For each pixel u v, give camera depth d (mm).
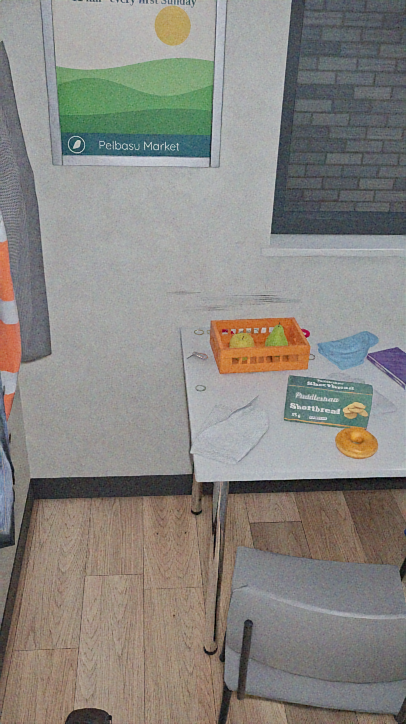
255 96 1881
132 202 2006
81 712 1675
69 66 1801
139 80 1833
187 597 2193
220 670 1976
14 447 2200
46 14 1727
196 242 2085
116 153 1926
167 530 2440
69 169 1942
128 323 2209
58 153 1905
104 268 2105
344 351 2103
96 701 1882
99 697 1892
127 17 1753
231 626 1300
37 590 2195
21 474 2320
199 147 1936
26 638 2043
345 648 1236
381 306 2252
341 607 1620
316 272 2170
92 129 1887
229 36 1799
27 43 1768
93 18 1748
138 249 2082
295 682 1454
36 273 1612
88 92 1838
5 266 1160
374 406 1818
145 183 1980
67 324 2193
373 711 1396
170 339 2252
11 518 1141
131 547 2365
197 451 1657
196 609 2154
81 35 1766
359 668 1279
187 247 2091
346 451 1650
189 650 2028
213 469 1610
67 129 1882
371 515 2543
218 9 1753
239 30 1793
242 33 1797
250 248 2110
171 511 2523
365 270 2180
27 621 2094
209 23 1775
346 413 1741
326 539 2431
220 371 1953
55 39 1766
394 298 2241
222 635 2076
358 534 2458
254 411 1797
